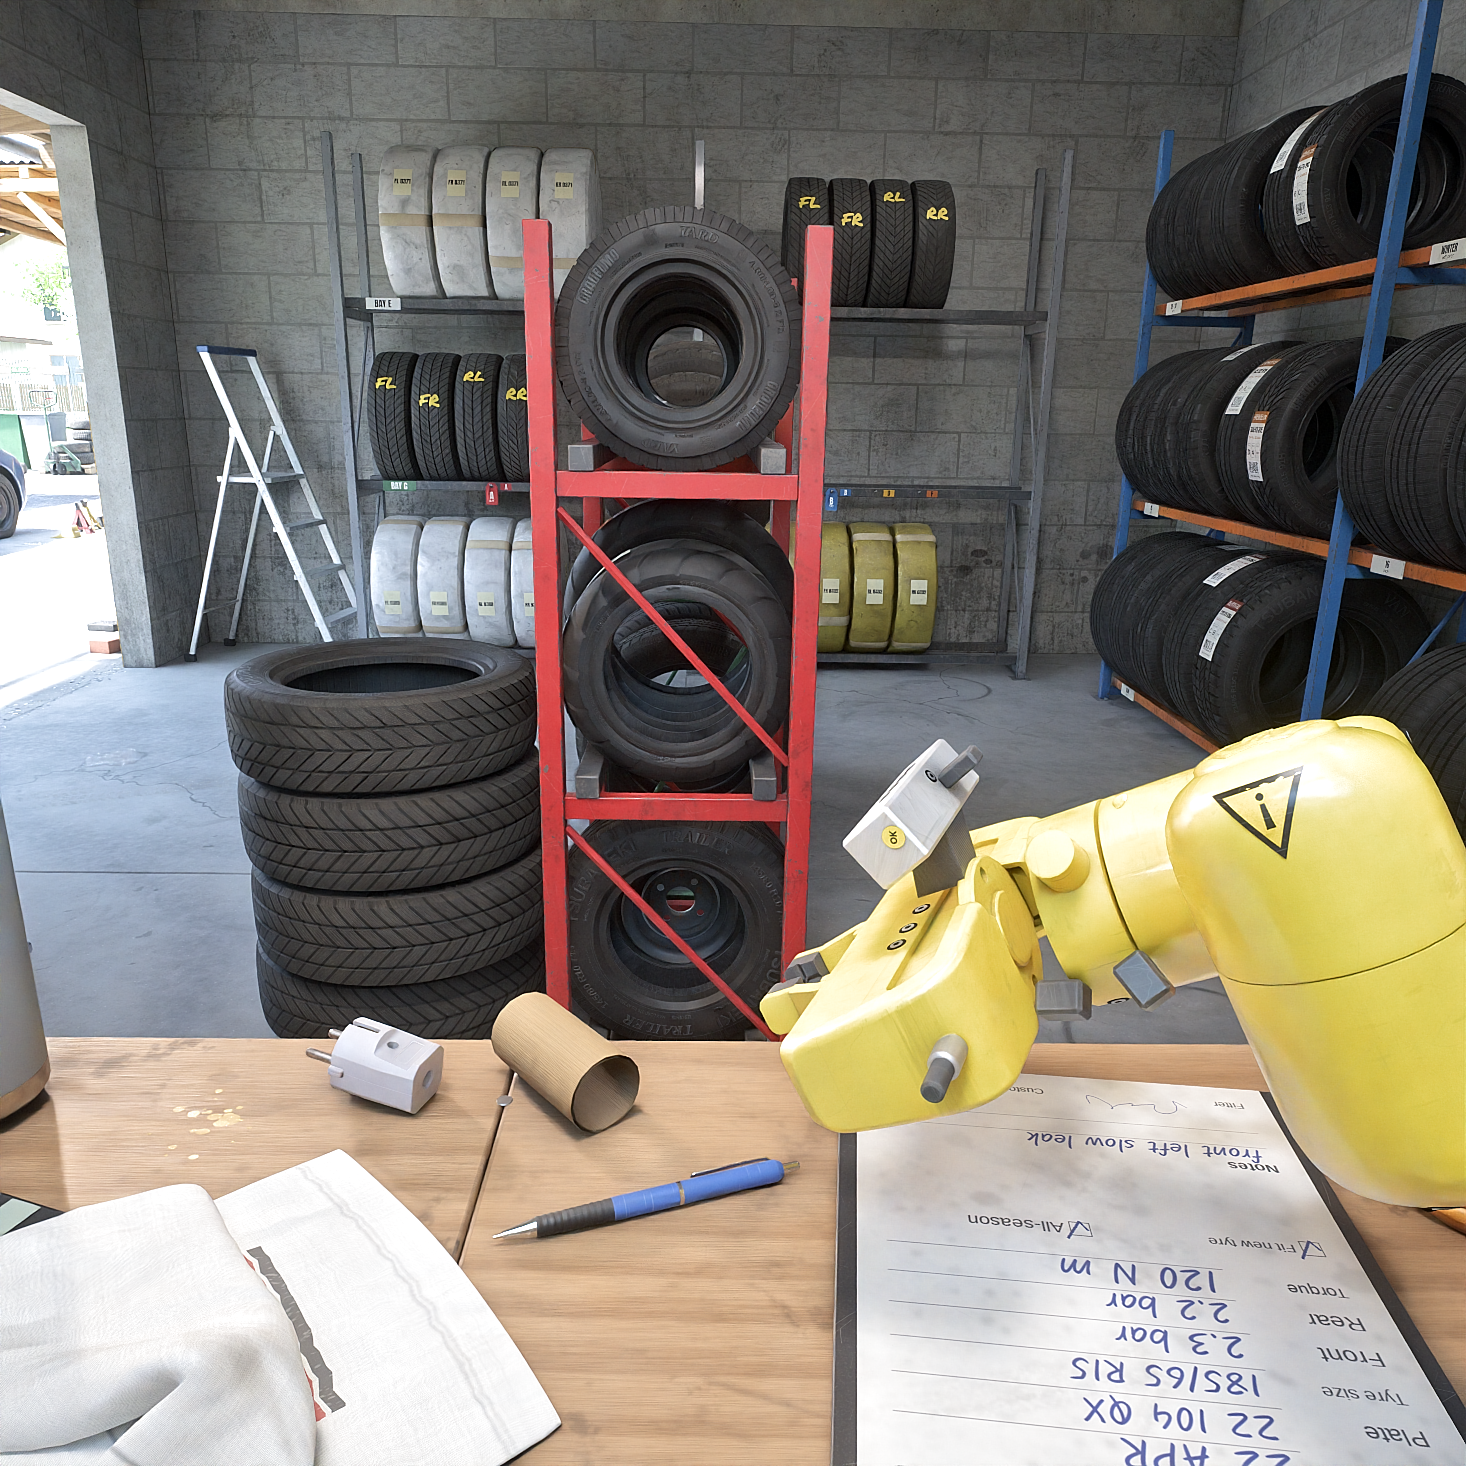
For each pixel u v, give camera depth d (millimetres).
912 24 5166
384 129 5253
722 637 2959
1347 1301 455
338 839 2024
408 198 4708
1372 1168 314
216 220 5351
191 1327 393
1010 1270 468
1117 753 4290
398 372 5000
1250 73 5087
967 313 5014
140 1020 2345
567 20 5139
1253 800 307
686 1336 438
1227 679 3637
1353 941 301
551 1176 527
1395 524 2920
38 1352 398
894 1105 391
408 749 2018
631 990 2125
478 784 2128
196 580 5756
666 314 2117
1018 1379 416
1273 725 3703
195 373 5542
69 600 7031
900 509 5786
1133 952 398
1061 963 417
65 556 8896
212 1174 524
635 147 5291
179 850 3220
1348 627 3873
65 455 17514
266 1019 2300
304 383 5563
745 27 5159
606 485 1776
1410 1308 458
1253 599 3604
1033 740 4439
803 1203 512
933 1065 369
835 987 437
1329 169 3236
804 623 1839
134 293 5102
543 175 4740
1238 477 3665
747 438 1835
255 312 5468
